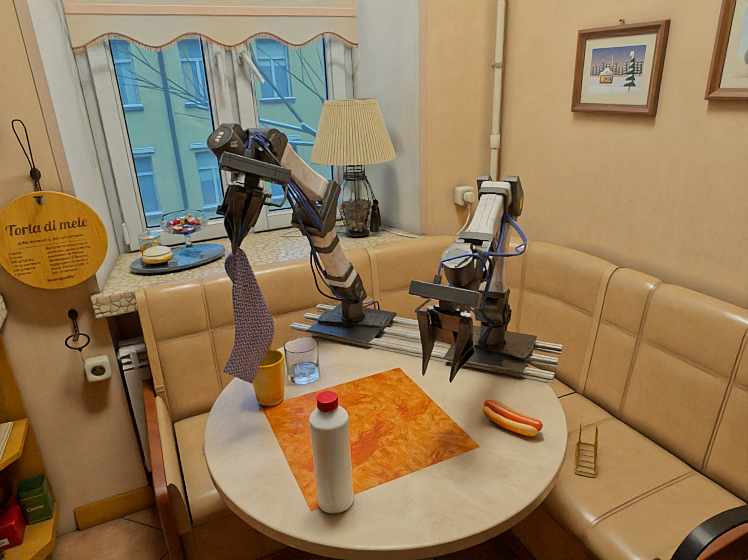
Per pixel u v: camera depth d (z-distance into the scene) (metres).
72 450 1.712
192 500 1.322
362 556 0.824
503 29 1.852
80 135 1.636
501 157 2.069
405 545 0.821
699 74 1.315
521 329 1.891
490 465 0.979
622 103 1.521
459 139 1.971
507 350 1.309
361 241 1.981
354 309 1.474
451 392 1.207
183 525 1.294
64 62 1.573
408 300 1.911
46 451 1.677
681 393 1.383
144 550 1.717
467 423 1.099
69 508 1.771
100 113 1.772
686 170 1.393
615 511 1.230
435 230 2.056
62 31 1.603
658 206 1.488
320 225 1.207
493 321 1.282
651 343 1.460
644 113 1.451
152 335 1.558
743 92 1.219
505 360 1.281
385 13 1.876
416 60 1.808
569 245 1.828
